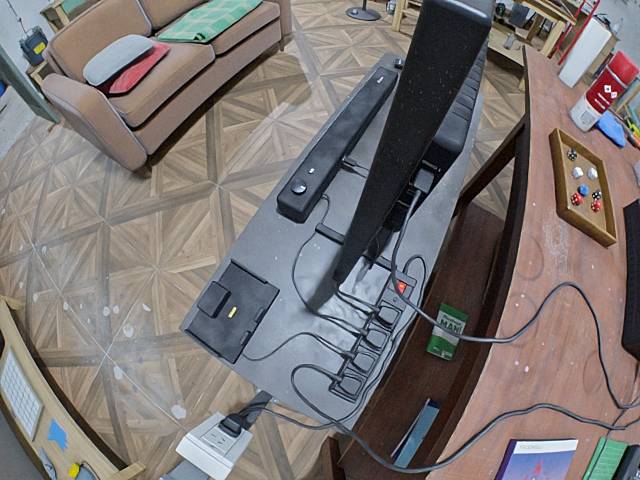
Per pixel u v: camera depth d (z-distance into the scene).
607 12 1.331
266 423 0.808
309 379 0.449
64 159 1.291
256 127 1.326
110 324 0.919
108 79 0.818
